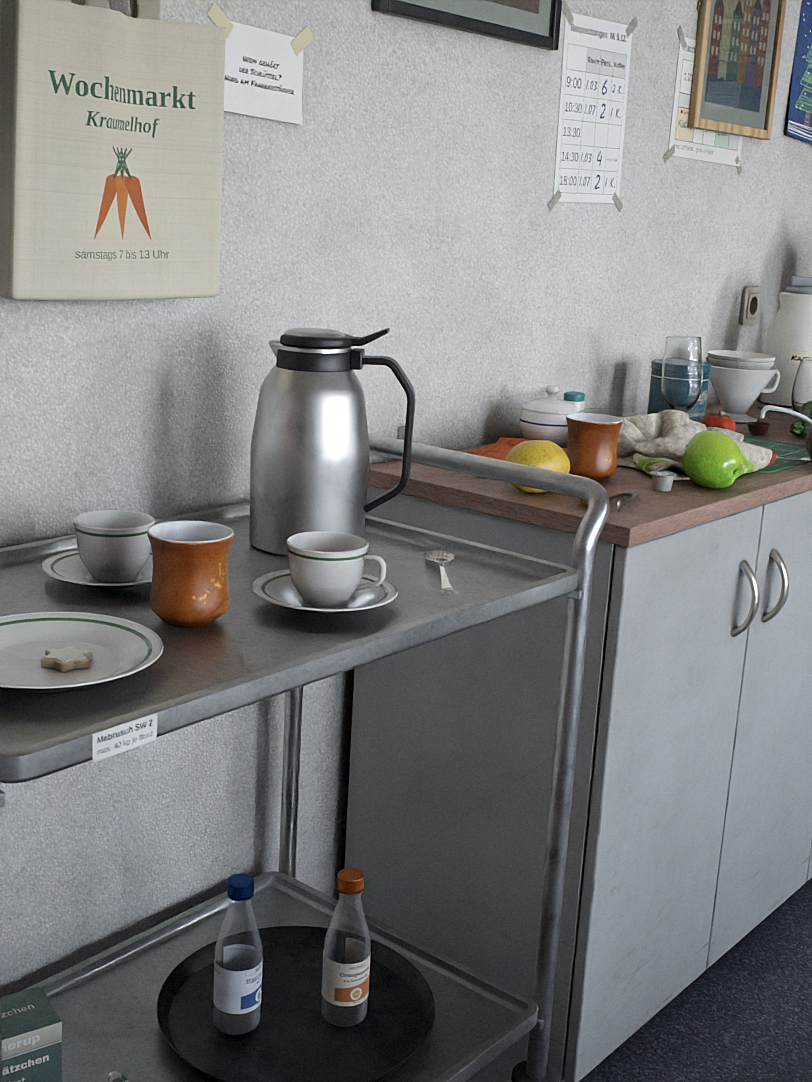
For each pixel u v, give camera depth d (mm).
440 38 1869
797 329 2609
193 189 1493
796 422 2325
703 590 1814
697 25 2413
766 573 1974
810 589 2128
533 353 2205
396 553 1541
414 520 1837
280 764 1904
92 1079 1429
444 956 1673
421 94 1861
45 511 1500
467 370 2071
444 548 1564
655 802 1826
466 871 1869
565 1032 1795
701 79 2431
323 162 1736
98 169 1385
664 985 1976
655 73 2333
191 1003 1566
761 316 2861
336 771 2009
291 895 1828
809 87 2821
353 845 2011
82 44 1348
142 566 1355
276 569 1447
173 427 1624
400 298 1911
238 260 1653
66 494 1518
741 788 2063
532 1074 1614
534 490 1750
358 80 1757
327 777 1995
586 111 2187
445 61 1887
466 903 1878
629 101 2285
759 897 2220
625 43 2238
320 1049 1495
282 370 1479
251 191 1648
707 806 1971
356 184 1793
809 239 2978
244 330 1685
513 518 1716
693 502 1768
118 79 1394
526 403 2092
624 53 2242
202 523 1272
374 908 2001
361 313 1852
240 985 1494
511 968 1841
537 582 1396
